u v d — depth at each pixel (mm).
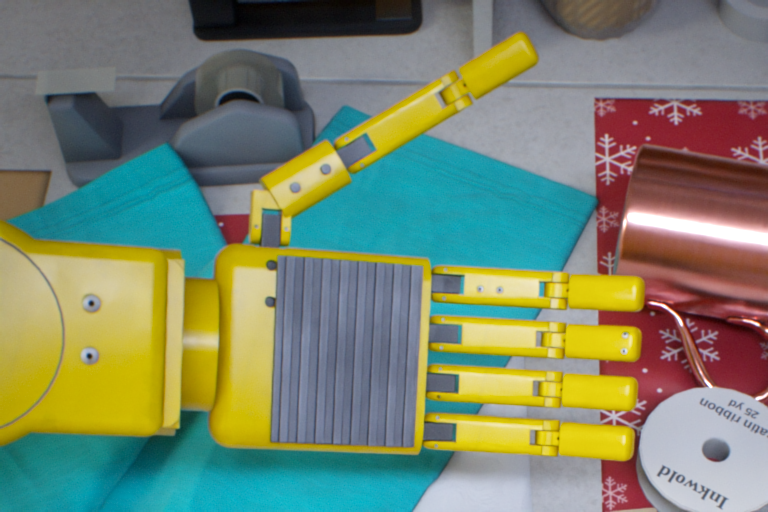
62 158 839
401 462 725
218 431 531
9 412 466
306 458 726
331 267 528
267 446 539
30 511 687
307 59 882
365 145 535
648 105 862
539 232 805
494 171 829
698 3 909
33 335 465
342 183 534
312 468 723
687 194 714
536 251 797
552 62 881
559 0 861
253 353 528
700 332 775
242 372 528
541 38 892
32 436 717
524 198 818
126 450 709
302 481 719
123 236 802
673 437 717
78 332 469
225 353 526
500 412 747
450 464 730
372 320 536
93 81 785
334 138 835
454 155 835
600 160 839
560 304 552
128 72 876
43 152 841
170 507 697
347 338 535
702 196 713
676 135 850
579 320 779
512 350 553
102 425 475
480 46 862
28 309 464
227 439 532
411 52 886
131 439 711
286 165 528
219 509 703
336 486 717
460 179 825
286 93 826
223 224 812
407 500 714
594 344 547
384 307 537
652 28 897
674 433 718
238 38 887
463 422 557
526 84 875
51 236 802
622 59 883
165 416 487
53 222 807
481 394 556
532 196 819
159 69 877
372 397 539
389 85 871
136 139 828
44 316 465
